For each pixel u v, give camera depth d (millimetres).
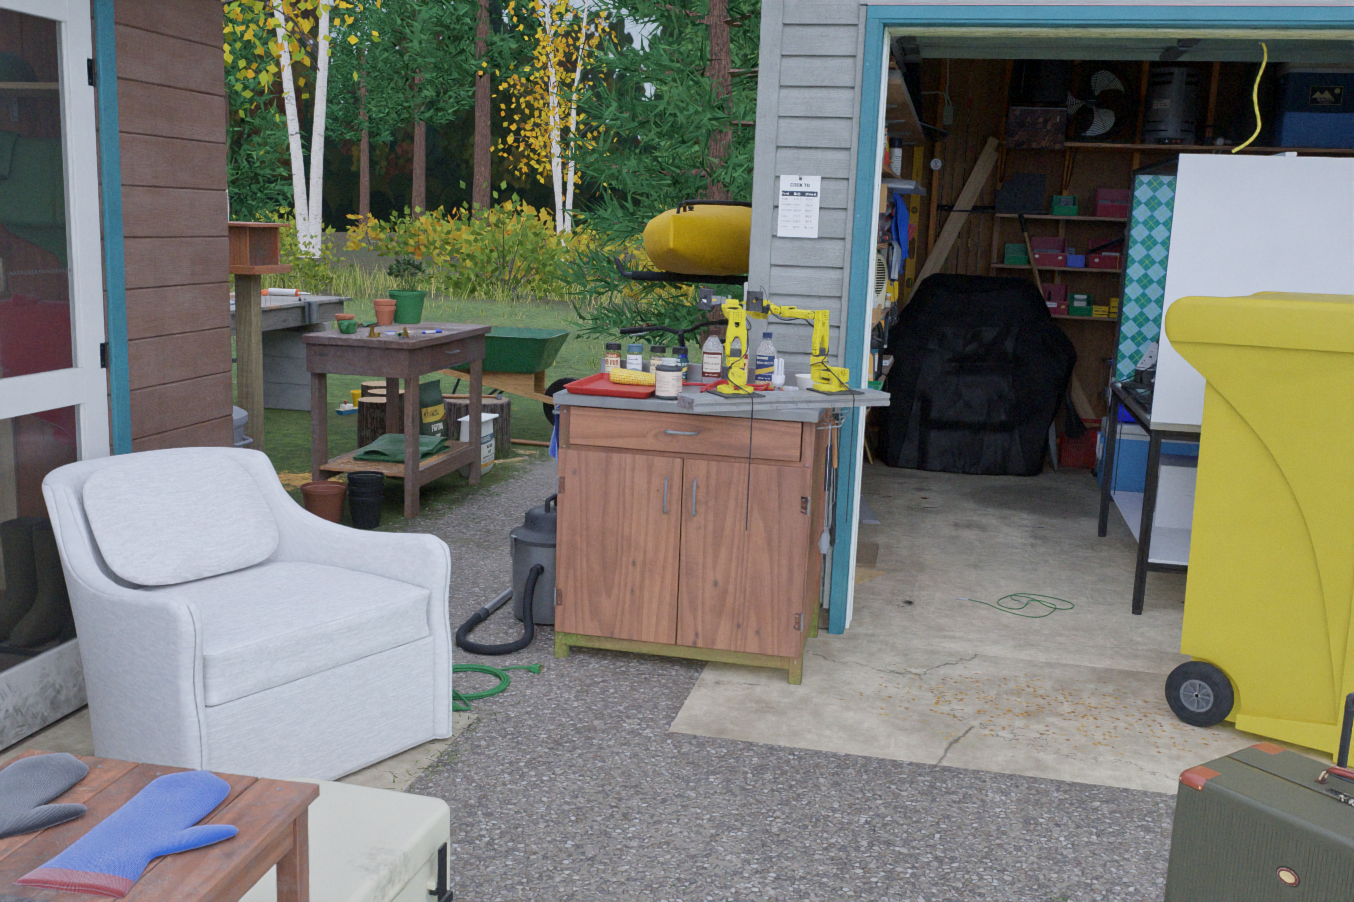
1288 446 3636
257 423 6301
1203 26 4081
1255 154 7755
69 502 3265
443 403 7329
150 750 2984
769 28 4343
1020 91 7799
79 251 3534
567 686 4028
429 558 3481
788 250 4469
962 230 8362
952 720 3870
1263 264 4683
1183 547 5173
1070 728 3843
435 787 3290
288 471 7092
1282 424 3640
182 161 3958
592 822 3134
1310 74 7285
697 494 4060
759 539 4041
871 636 4632
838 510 4558
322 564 3689
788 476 3985
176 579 3369
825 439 4457
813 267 4472
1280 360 3624
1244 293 4714
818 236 4438
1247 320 3654
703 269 5406
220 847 1622
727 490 4036
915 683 4172
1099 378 8334
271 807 1734
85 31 3490
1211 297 3727
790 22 4335
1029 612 4997
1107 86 7667
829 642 4548
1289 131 7365
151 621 2909
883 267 5523
